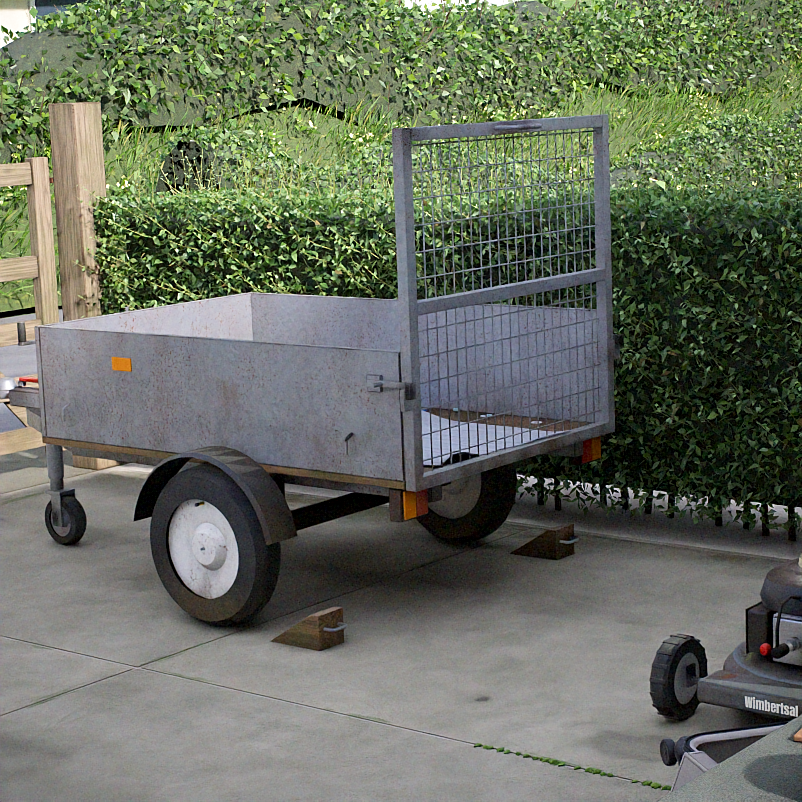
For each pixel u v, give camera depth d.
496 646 4.425
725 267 5.153
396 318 5.357
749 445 5.189
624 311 5.185
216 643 4.541
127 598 4.980
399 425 4.335
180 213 6.354
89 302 6.611
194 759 3.754
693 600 4.744
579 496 5.532
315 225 6.063
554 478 5.647
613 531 5.509
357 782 3.594
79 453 5.197
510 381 5.141
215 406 4.698
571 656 4.325
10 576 5.261
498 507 5.302
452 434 4.876
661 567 5.075
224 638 4.580
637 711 3.932
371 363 4.359
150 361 4.820
